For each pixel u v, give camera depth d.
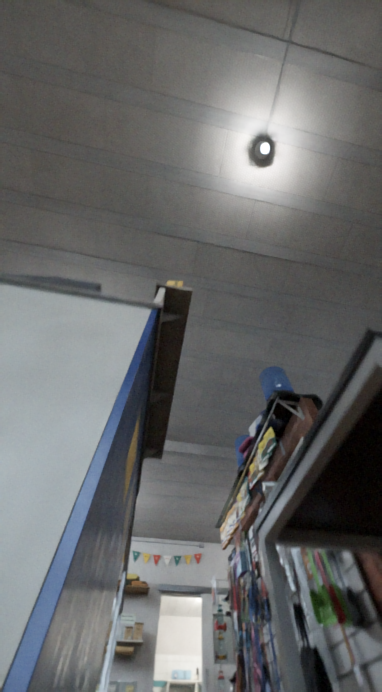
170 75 2.049
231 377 3.548
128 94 2.100
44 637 0.215
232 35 1.941
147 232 2.621
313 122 2.200
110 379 0.493
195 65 2.022
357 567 1.341
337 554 1.463
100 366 0.519
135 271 2.813
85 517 0.294
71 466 0.339
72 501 0.305
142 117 2.175
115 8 1.870
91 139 2.245
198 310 3.050
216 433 4.095
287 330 3.193
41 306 0.675
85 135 2.231
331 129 2.225
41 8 1.869
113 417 0.419
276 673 1.710
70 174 2.371
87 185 2.414
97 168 2.350
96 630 0.564
